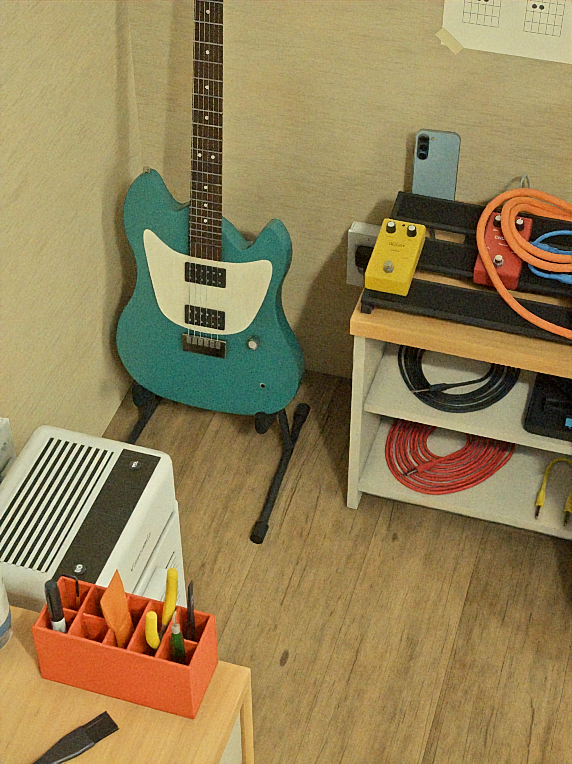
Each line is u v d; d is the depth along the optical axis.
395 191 2.269
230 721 1.369
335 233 2.369
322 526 2.325
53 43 1.949
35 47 1.896
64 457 1.758
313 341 2.560
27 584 1.611
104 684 1.374
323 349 2.566
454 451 2.360
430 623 2.175
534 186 2.180
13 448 2.023
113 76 2.189
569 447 2.116
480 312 1.981
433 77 2.102
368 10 2.059
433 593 2.219
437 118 2.150
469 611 2.192
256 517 2.341
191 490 2.387
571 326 1.956
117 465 1.748
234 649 2.140
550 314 1.971
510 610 2.193
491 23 2.010
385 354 2.274
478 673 2.105
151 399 2.464
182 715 1.368
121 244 2.380
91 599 1.383
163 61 2.236
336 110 2.197
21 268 2.001
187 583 2.236
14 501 1.703
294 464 2.432
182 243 2.205
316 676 2.102
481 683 2.092
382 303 2.004
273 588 2.228
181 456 2.447
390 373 2.240
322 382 2.588
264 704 2.066
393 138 2.200
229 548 2.290
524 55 2.029
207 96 2.052
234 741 1.430
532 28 1.996
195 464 2.433
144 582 1.759
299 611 2.194
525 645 2.143
